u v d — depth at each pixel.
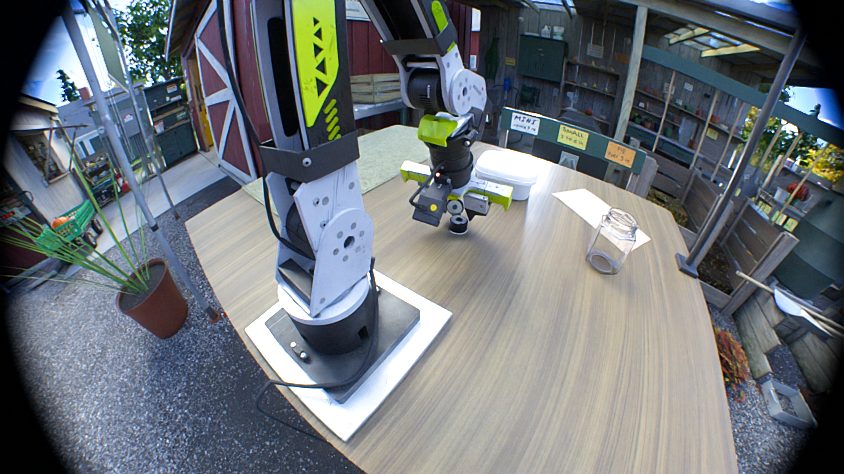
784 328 0.705
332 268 0.193
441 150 0.307
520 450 0.179
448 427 0.205
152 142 3.073
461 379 0.248
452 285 0.359
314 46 0.107
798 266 0.656
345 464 0.694
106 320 0.864
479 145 0.875
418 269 0.383
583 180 0.692
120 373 0.652
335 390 0.207
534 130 1.177
